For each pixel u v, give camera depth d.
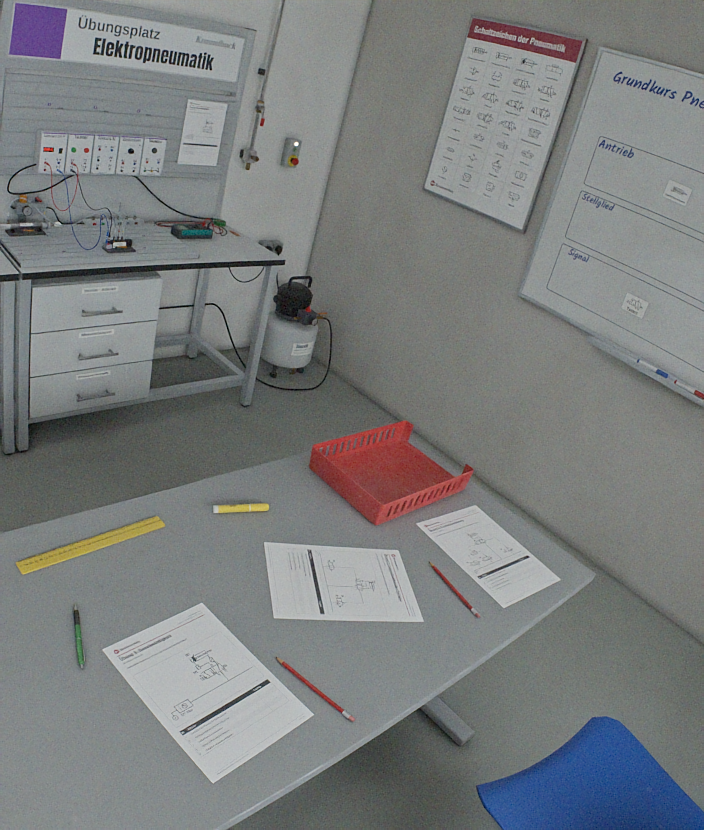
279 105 3.182
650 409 2.543
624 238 2.480
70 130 2.471
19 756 0.822
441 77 2.974
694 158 2.211
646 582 2.661
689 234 2.286
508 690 2.092
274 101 3.150
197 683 1.023
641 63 2.271
